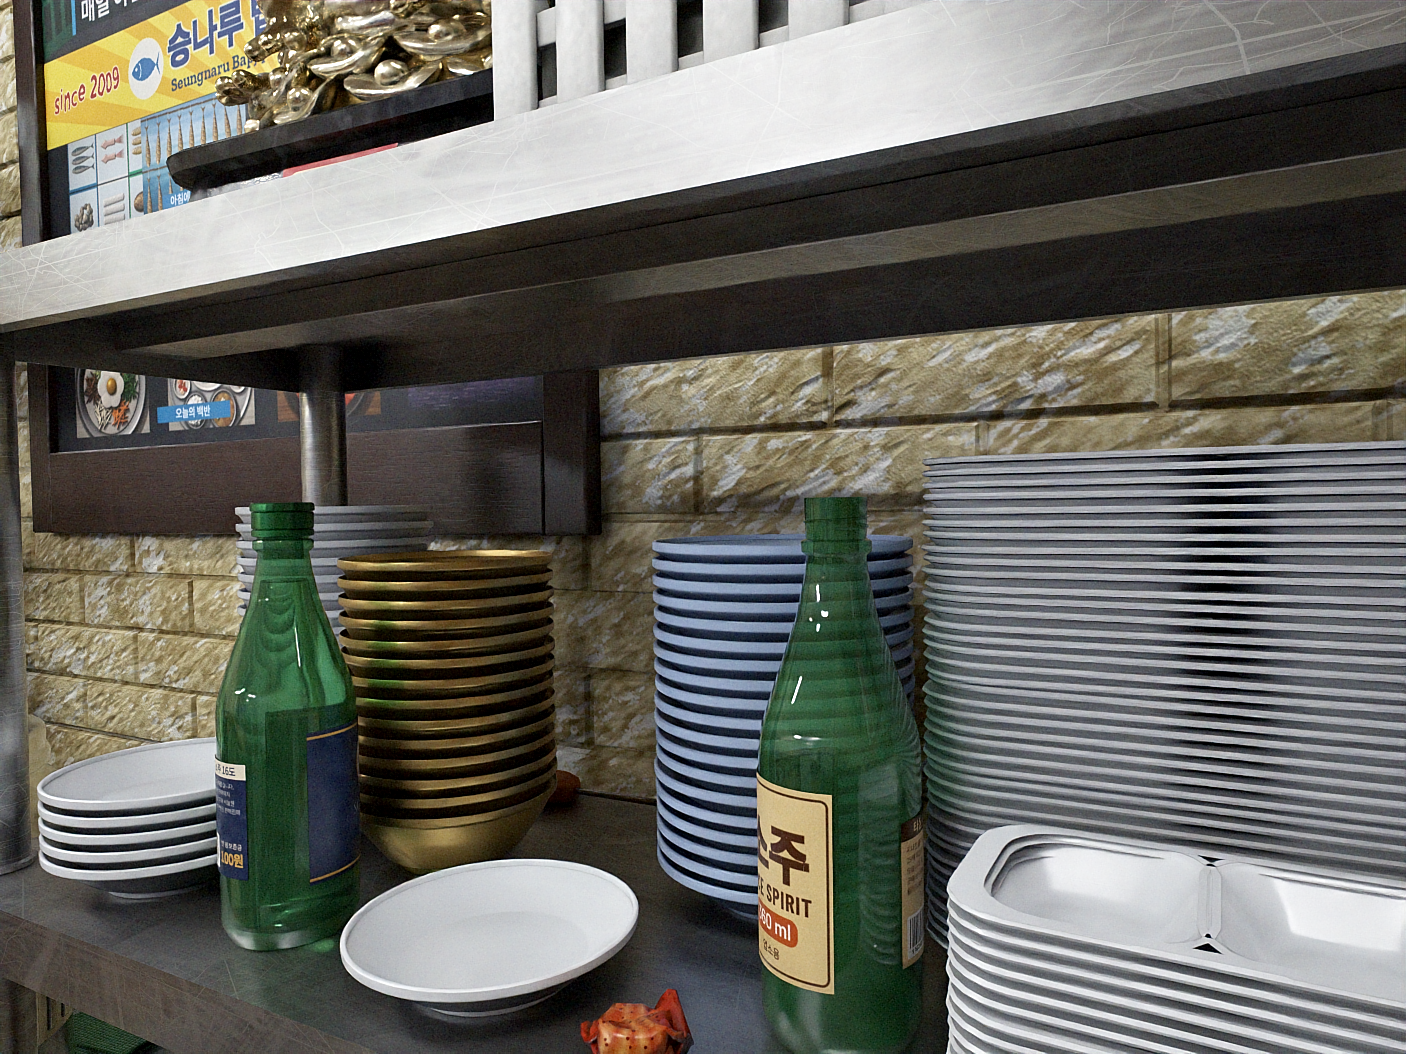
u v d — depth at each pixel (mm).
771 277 453
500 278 477
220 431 1006
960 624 371
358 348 760
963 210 365
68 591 1181
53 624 1214
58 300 448
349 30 509
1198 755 332
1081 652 352
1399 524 303
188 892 510
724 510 731
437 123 459
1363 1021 223
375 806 502
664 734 497
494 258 479
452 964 407
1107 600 347
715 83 276
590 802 651
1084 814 354
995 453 630
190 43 1009
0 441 539
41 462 1157
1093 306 503
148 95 1047
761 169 269
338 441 748
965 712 371
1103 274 500
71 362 618
